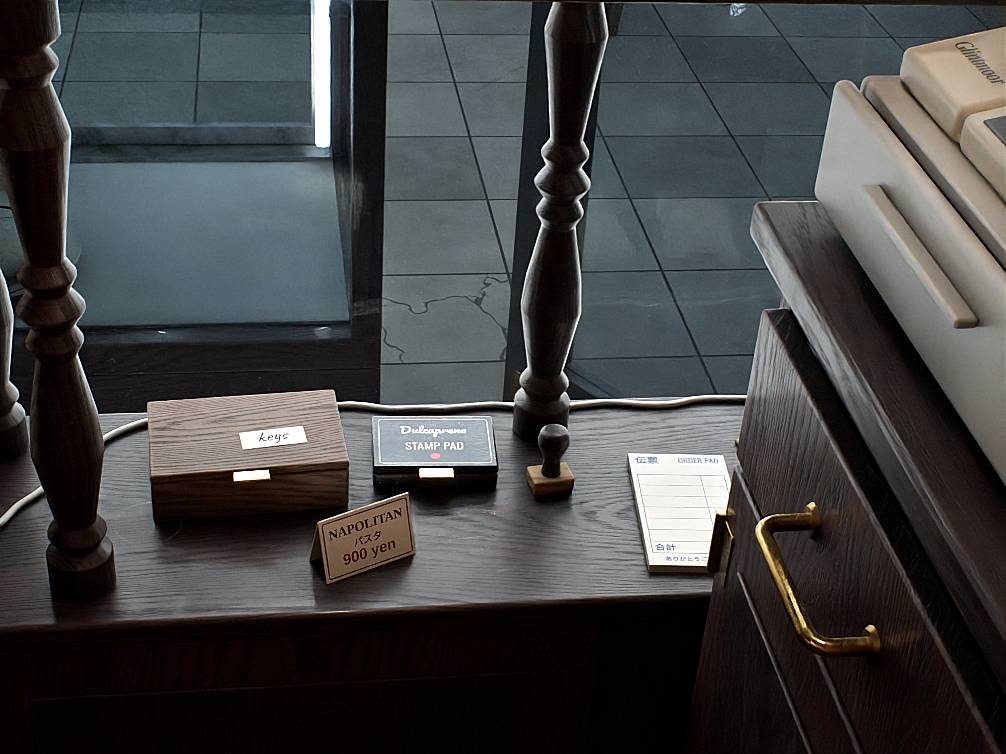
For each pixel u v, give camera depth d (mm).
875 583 782
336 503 1206
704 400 1361
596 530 1206
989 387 718
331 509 1207
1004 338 702
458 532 1194
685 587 1157
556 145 1156
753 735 977
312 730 1202
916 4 927
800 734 890
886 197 826
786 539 917
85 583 1091
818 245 912
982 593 663
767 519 862
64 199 943
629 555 1184
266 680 1169
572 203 1182
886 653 771
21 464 1230
